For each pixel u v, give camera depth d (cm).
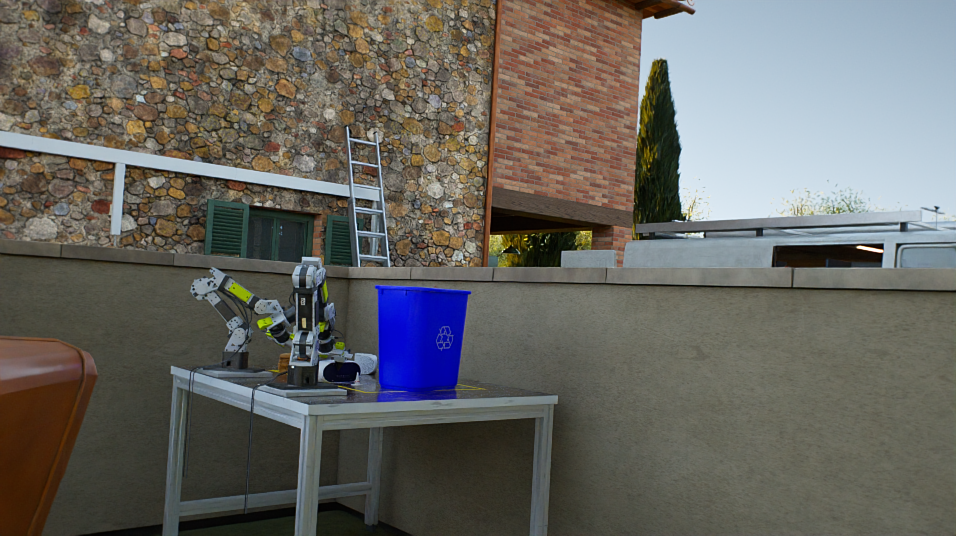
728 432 266.2
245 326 320.1
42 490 116.4
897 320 227.9
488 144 1085.7
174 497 340.3
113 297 373.9
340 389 275.7
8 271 346.5
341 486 389.6
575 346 320.5
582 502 312.2
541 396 305.5
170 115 812.6
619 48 1250.4
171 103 813.1
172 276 391.3
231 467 410.8
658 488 285.8
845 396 237.6
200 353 400.2
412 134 1002.2
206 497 402.5
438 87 1028.7
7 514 108.0
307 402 250.4
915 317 224.3
